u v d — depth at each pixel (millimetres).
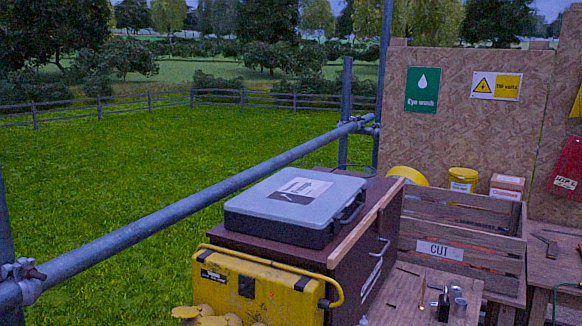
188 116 22999
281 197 1083
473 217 1815
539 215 2058
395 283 1407
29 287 793
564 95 1906
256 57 49400
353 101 25524
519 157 2039
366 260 1147
